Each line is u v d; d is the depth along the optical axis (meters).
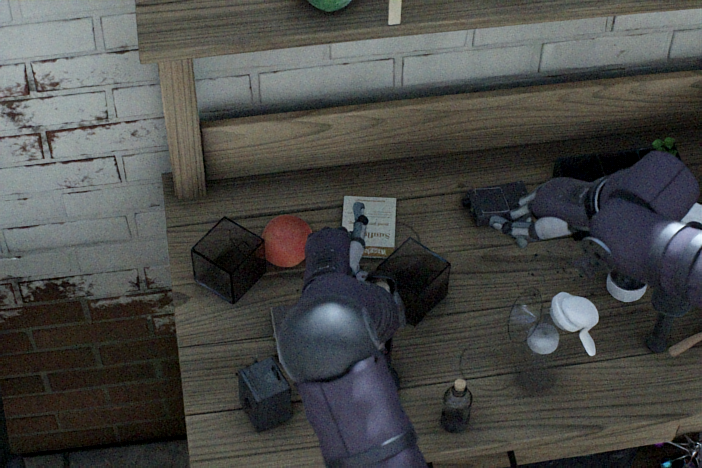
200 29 1.711
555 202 1.541
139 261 2.363
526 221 1.656
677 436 2.550
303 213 2.089
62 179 2.165
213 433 1.840
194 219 2.082
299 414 1.860
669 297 1.811
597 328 1.953
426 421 1.853
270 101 2.101
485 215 2.056
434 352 1.926
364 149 2.128
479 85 2.147
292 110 2.126
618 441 1.946
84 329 2.493
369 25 1.717
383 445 1.278
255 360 1.826
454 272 2.018
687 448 2.525
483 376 1.904
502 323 1.958
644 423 1.852
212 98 2.077
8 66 1.957
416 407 1.868
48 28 1.913
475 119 2.114
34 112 2.040
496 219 1.618
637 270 1.344
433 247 2.049
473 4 1.744
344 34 1.712
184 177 2.072
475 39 2.065
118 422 2.762
